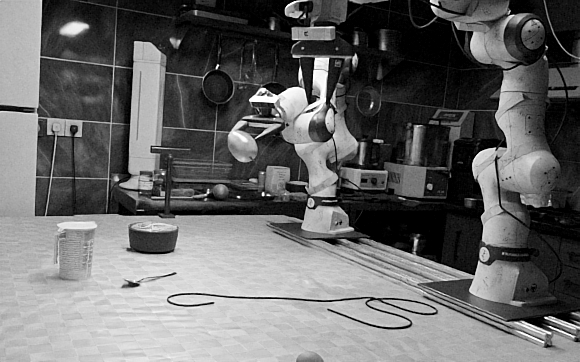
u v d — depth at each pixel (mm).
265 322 1201
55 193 2889
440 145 3559
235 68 3283
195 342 1059
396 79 3885
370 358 1055
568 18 3064
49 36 2772
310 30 1138
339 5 1159
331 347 1092
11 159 2148
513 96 1353
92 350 984
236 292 1397
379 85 3820
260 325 1180
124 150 3032
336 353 1065
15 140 2146
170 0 3041
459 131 3809
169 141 3148
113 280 1410
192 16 2841
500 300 1379
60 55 2809
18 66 2115
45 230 1921
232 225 2320
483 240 1431
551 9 3157
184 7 2953
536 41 1251
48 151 2844
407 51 3898
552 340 1244
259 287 1458
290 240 2110
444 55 4073
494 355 1124
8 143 2135
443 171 3578
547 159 1294
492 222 1399
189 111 3181
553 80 3030
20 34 2104
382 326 1224
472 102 4074
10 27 2084
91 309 1189
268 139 3457
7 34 2083
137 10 2963
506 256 1377
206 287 1418
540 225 2855
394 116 3922
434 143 3537
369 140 3519
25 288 1289
